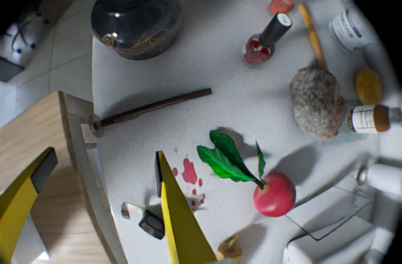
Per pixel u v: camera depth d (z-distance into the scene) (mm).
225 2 162
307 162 182
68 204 206
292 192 136
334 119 126
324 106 123
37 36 947
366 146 184
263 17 165
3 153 195
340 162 184
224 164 165
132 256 188
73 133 221
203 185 181
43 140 196
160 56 167
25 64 970
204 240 57
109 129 173
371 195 193
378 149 186
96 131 150
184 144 177
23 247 163
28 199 58
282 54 170
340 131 180
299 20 165
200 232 60
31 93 1003
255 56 144
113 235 257
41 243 208
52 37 962
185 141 176
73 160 207
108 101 170
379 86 139
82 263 216
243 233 188
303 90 134
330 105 119
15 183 53
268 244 191
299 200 187
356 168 179
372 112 125
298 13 164
